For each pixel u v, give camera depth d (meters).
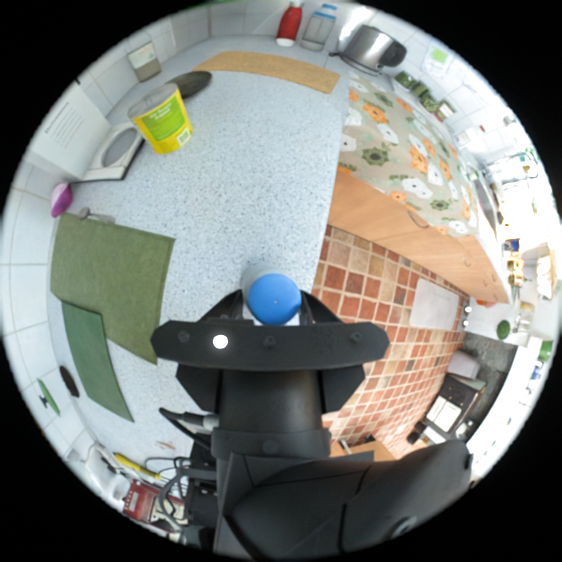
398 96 0.268
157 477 0.172
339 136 0.238
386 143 0.265
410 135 0.266
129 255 0.192
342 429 1.306
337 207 0.762
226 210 0.216
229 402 0.066
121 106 0.148
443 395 1.422
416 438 1.389
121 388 0.192
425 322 1.386
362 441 1.383
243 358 0.063
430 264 1.046
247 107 0.209
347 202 0.683
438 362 1.512
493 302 1.125
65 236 0.156
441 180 0.284
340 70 0.233
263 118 0.215
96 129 0.103
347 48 0.166
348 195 0.624
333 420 1.275
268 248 0.226
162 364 0.208
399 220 0.657
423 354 1.425
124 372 0.194
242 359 0.063
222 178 0.212
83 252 0.172
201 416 0.074
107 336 0.187
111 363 0.185
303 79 0.217
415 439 1.385
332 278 1.197
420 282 1.344
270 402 0.062
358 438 1.363
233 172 0.214
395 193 0.434
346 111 0.238
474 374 1.055
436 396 1.614
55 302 0.152
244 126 0.211
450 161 0.302
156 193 0.197
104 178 0.159
